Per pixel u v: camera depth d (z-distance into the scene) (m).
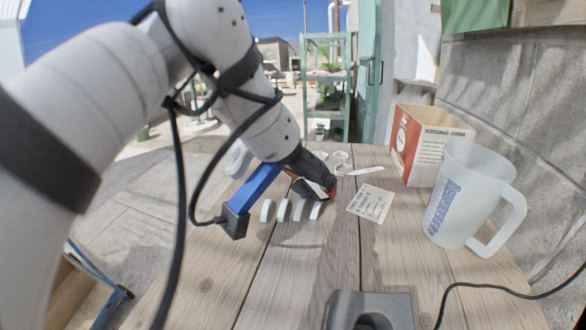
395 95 1.836
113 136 0.072
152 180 2.037
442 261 0.213
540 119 0.158
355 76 3.047
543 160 0.155
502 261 0.171
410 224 0.292
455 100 0.441
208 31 0.110
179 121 4.443
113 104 0.067
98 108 0.060
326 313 0.164
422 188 0.373
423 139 0.330
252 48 0.150
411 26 1.457
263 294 0.216
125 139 0.083
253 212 0.363
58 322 0.375
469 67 0.354
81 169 0.055
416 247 0.248
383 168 0.460
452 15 0.317
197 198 0.136
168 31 0.106
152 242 1.223
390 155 0.520
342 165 0.488
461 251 0.216
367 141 1.818
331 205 0.364
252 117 0.156
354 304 0.146
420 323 0.147
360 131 2.333
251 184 0.258
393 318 0.125
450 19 0.328
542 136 0.156
